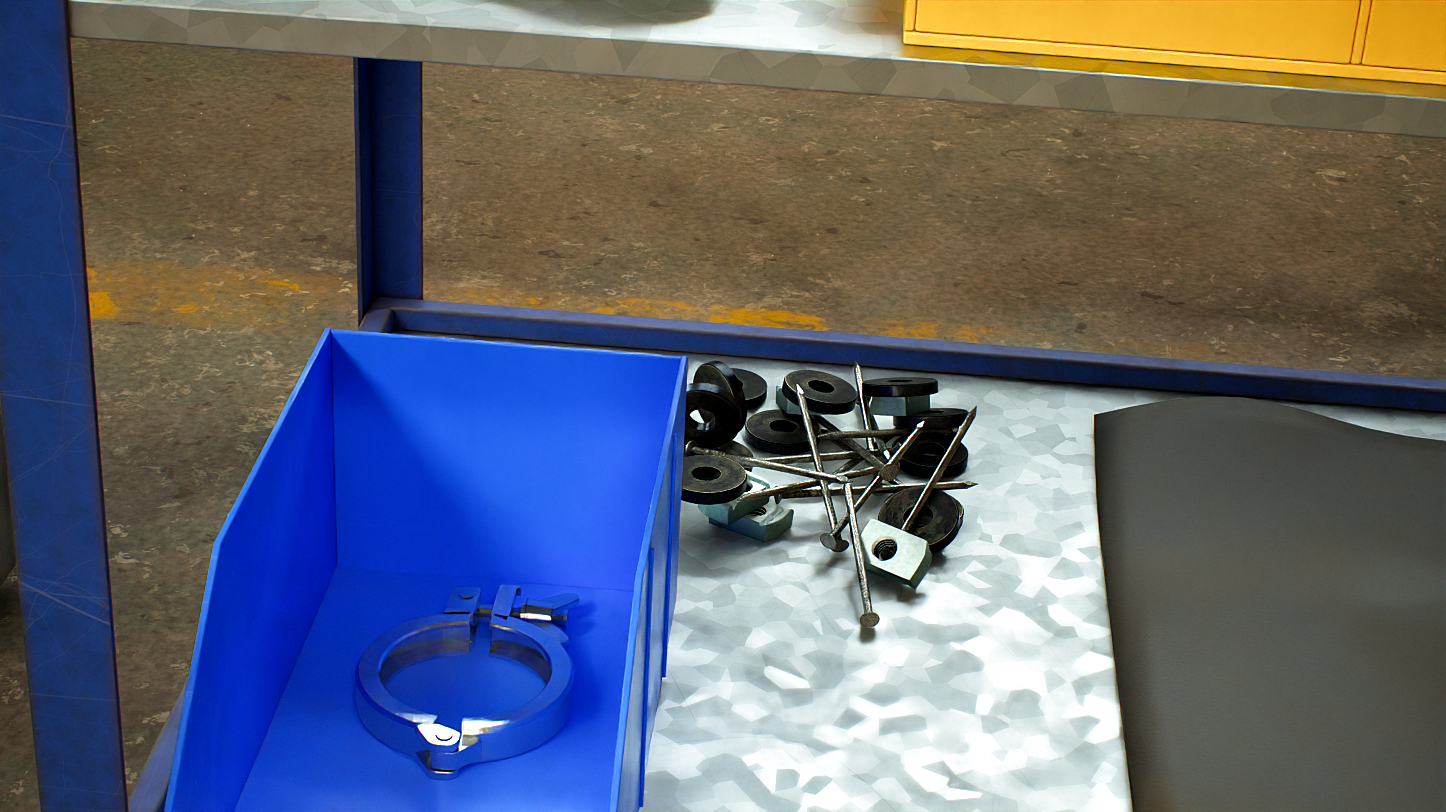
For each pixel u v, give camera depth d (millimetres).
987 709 1016
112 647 783
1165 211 1889
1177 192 1926
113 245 1733
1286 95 672
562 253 1759
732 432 1184
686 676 1027
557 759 962
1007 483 1192
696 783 959
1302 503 1174
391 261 1306
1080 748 994
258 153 1902
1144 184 1938
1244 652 1055
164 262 1711
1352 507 1174
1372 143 2050
